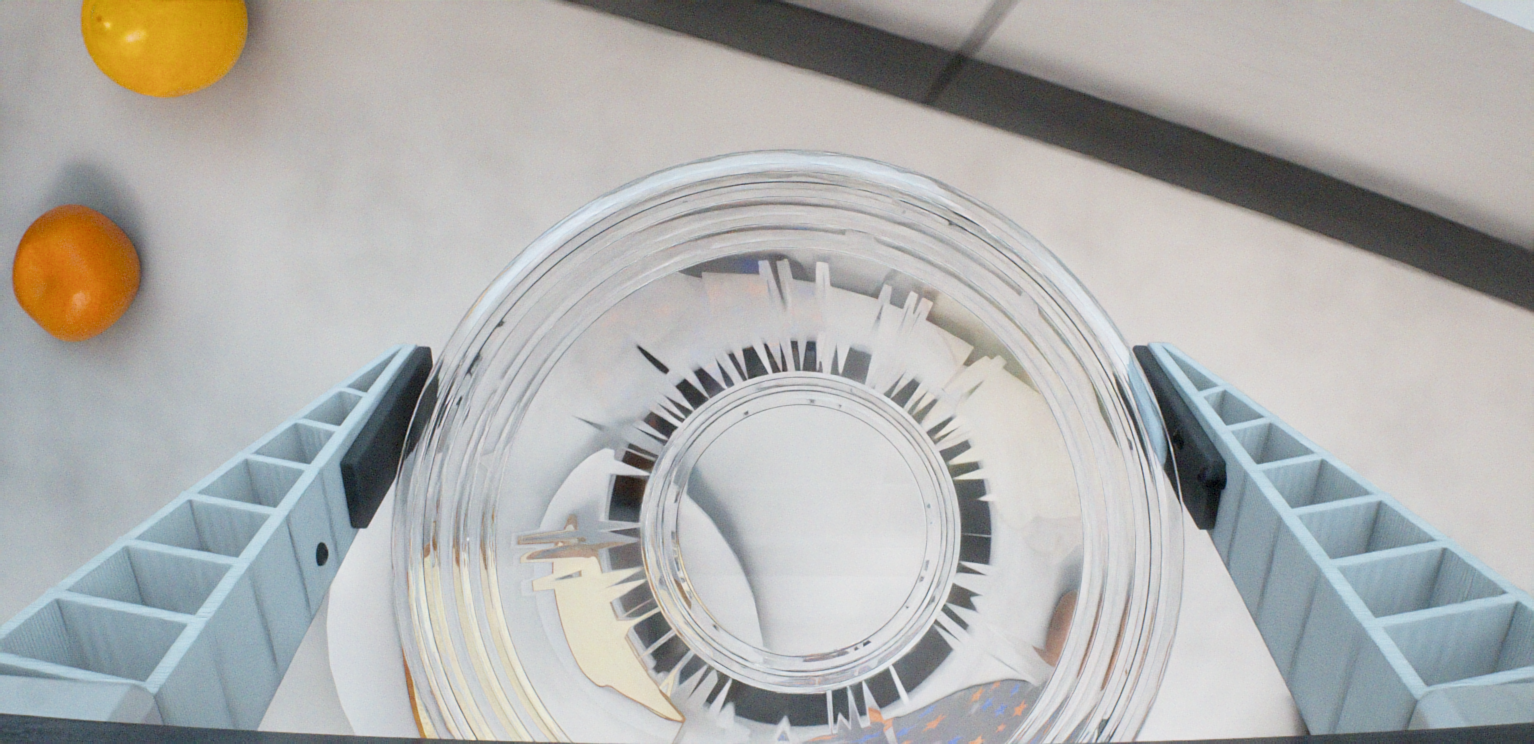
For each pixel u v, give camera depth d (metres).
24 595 0.550
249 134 0.506
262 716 0.106
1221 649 0.506
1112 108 0.537
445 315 0.511
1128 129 0.589
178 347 0.523
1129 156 0.701
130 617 0.097
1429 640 0.095
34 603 0.098
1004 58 0.496
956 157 0.484
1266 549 0.114
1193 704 0.511
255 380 0.523
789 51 0.710
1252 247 0.480
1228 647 0.506
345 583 0.515
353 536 0.132
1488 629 0.097
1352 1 0.255
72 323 0.482
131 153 0.511
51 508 0.541
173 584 0.108
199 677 0.094
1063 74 0.489
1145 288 0.486
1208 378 0.143
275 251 0.513
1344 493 0.119
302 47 0.498
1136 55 0.401
